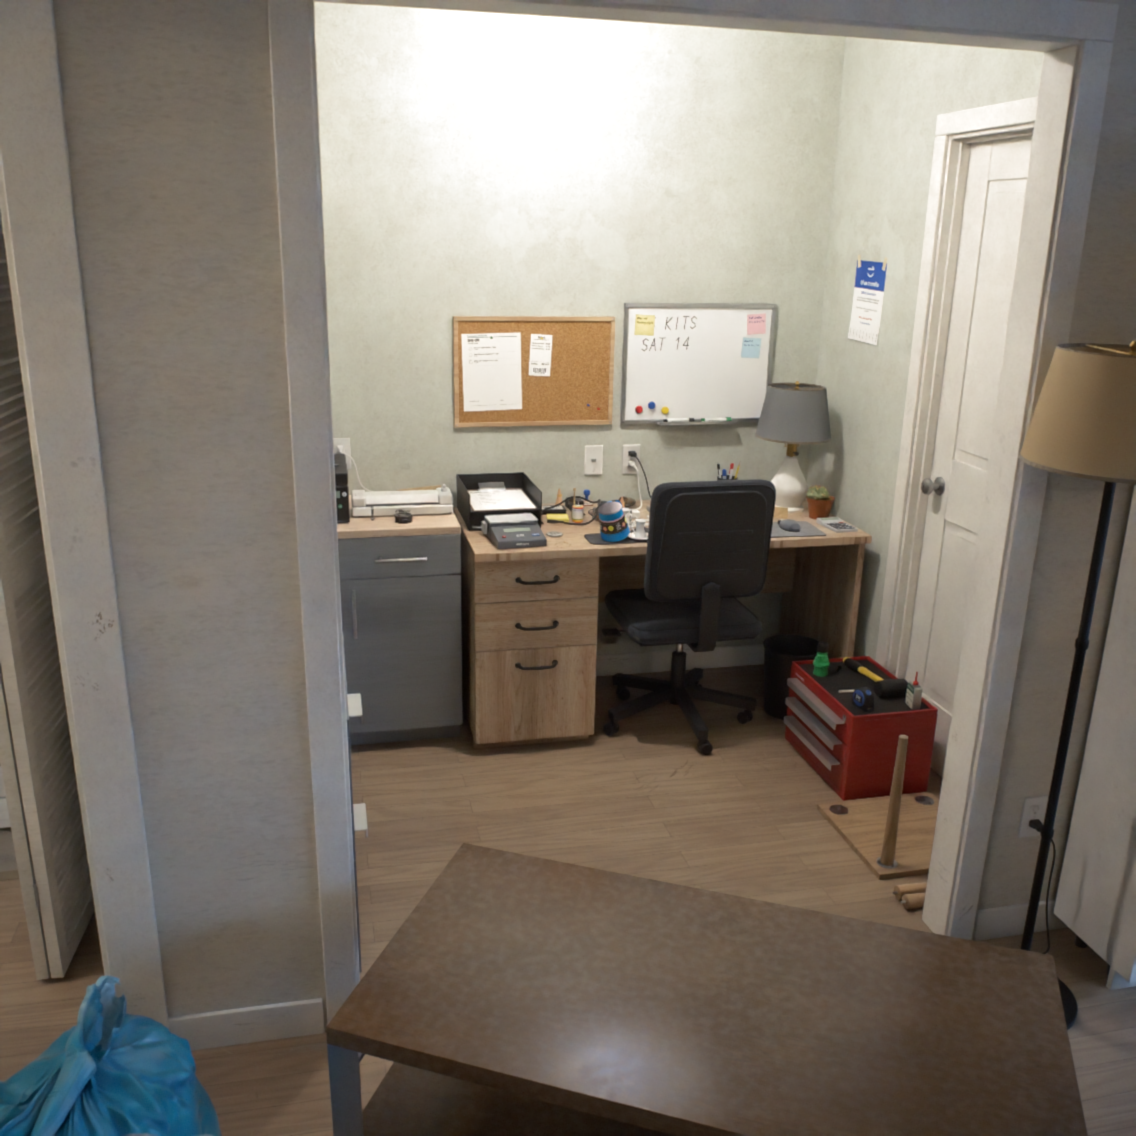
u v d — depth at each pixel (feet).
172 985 7.332
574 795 11.073
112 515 6.293
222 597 6.589
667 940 6.520
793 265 13.026
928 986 6.144
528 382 12.700
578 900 6.901
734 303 13.007
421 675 11.742
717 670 14.373
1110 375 6.358
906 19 6.395
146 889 7.020
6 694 7.362
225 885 7.190
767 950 6.442
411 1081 6.571
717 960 6.344
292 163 5.890
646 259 12.605
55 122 5.573
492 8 6.103
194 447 6.280
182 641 6.617
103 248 5.849
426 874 9.646
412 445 12.661
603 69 11.850
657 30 11.850
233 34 5.673
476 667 11.502
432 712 11.907
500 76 11.636
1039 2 6.542
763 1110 5.239
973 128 9.947
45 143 5.592
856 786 11.024
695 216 12.579
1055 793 7.596
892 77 11.380
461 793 11.068
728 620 11.968
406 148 11.648
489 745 12.080
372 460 12.609
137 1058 5.487
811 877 9.708
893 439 11.767
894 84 11.349
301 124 5.840
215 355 6.151
